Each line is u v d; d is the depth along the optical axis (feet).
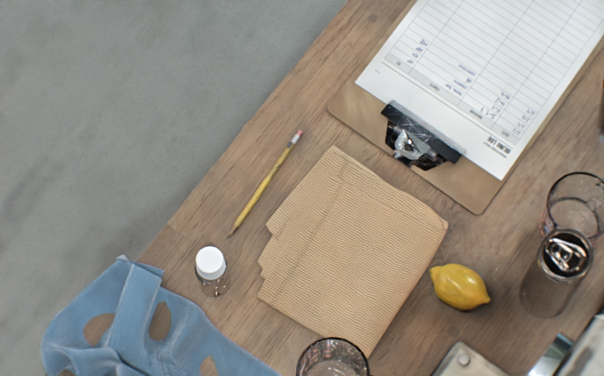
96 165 8.931
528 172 5.758
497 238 5.667
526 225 5.684
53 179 8.902
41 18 9.269
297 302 5.563
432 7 5.987
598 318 3.015
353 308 5.533
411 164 5.755
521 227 5.682
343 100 5.851
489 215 5.699
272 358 5.513
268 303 5.578
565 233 5.143
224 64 9.152
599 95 5.867
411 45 5.931
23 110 9.057
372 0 6.013
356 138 5.809
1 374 8.495
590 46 5.924
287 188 5.740
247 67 9.145
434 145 5.746
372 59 5.911
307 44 9.196
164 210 8.832
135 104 9.065
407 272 5.562
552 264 5.105
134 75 9.131
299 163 5.775
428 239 5.604
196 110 9.049
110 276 5.612
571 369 2.965
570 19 5.966
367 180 5.708
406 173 5.759
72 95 9.088
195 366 5.497
